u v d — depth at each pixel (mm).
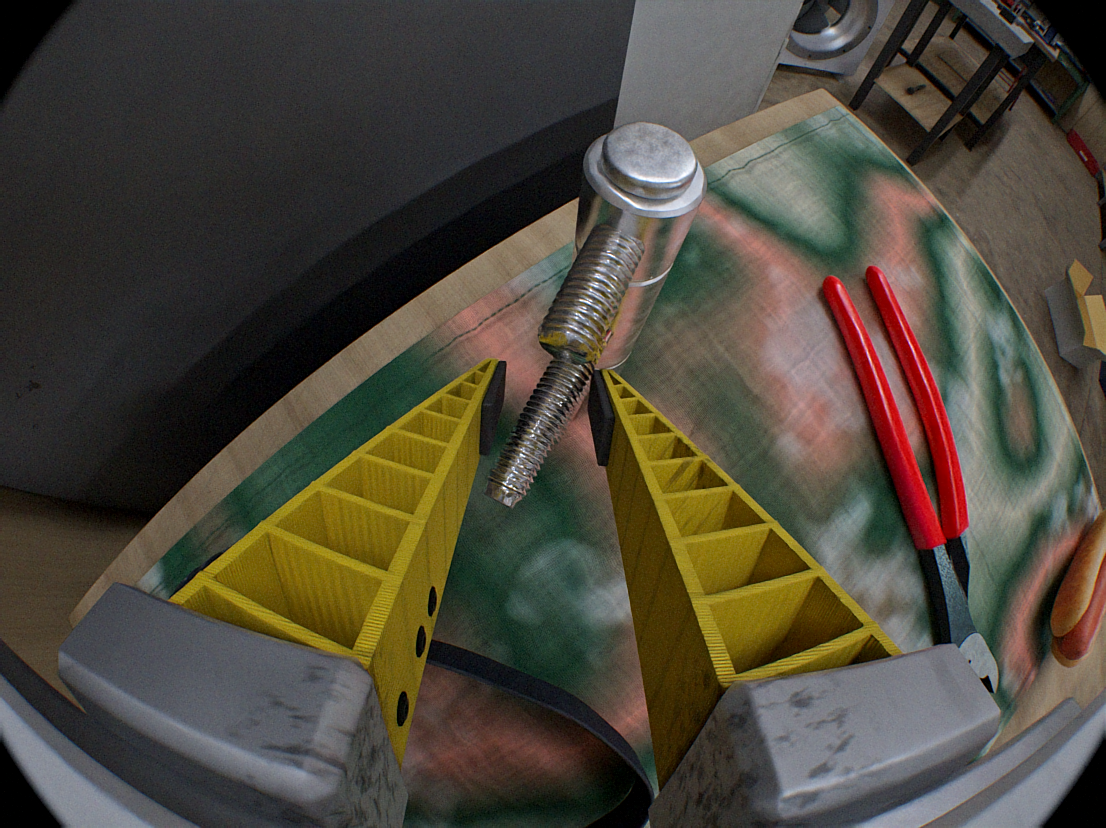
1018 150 1602
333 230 192
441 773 121
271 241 170
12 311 80
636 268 75
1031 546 141
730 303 162
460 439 69
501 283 162
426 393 151
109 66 58
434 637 133
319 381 152
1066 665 100
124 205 100
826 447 150
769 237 170
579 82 204
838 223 175
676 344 157
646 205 65
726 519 62
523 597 137
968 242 182
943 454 141
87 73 53
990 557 140
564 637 134
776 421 152
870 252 172
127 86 68
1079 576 114
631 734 126
